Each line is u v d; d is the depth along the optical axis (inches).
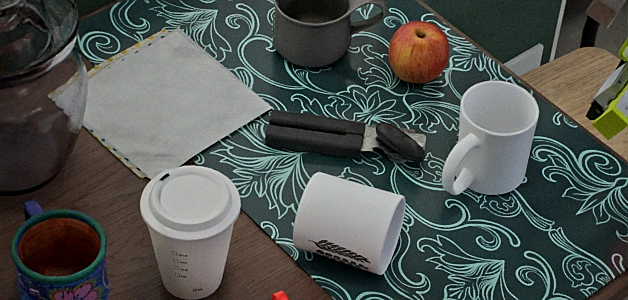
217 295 58.05
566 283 59.22
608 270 59.81
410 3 70.86
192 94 65.45
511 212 61.75
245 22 69.27
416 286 58.71
